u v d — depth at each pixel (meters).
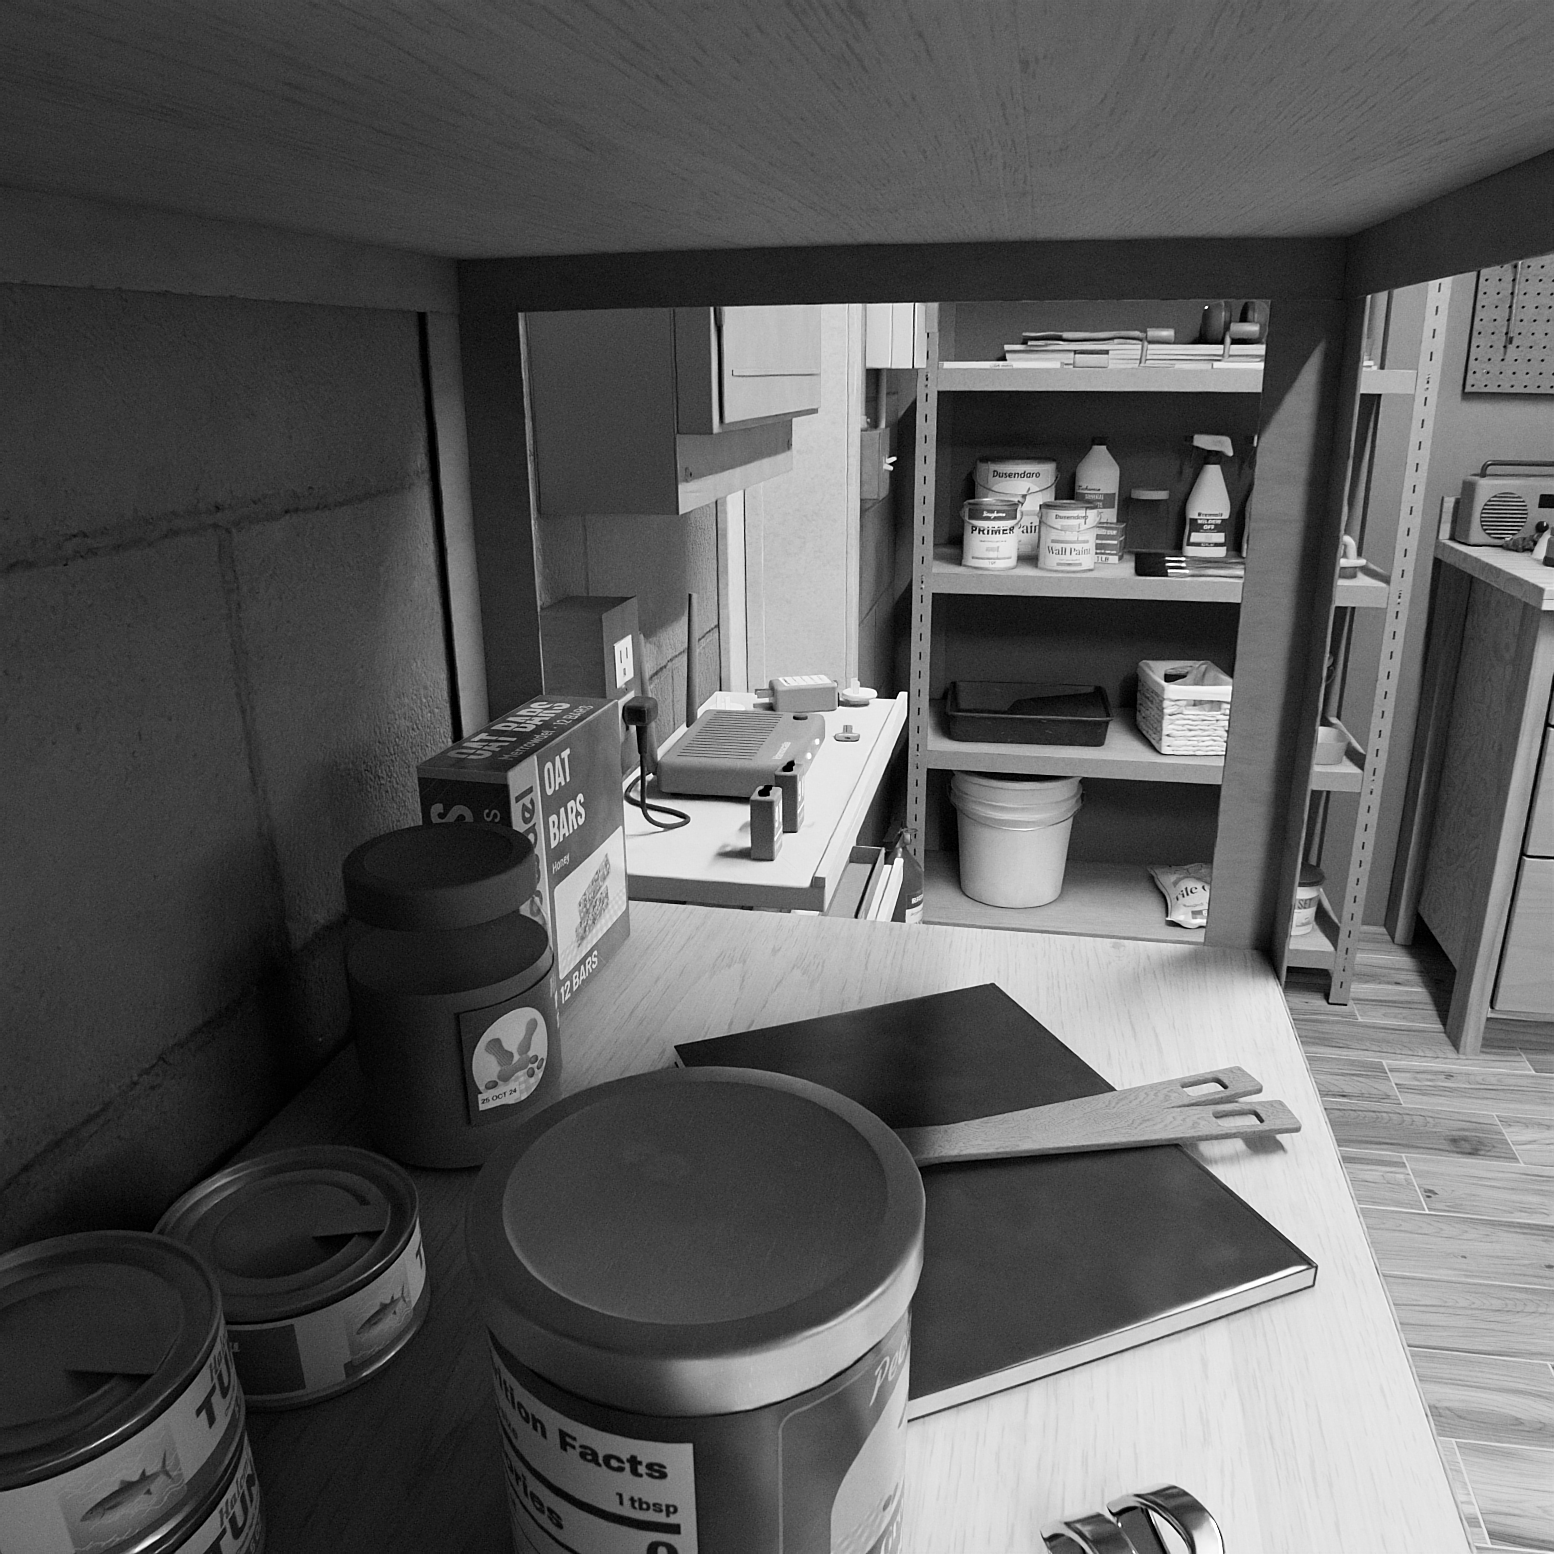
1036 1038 0.572
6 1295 0.319
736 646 1.299
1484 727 2.352
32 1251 0.332
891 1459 0.276
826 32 0.220
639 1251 0.261
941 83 0.261
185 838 0.478
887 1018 0.592
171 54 0.222
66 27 0.201
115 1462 0.274
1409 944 2.724
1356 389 0.549
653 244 0.590
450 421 0.662
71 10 0.192
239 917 0.515
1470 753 2.422
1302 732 0.626
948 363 2.304
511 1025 0.482
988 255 0.594
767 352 0.870
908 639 2.851
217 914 0.501
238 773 0.509
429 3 0.197
